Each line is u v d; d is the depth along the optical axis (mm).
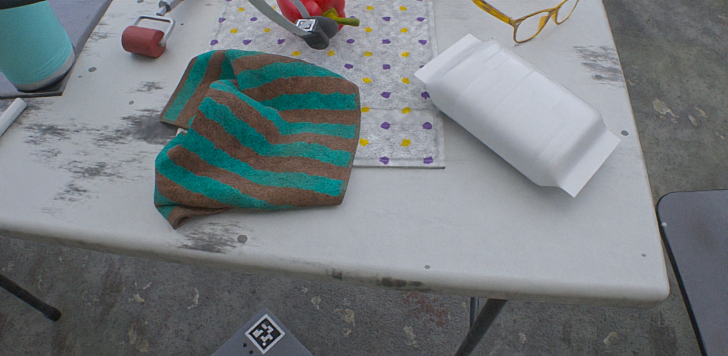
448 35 572
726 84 1529
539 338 1096
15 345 1081
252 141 460
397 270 418
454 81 465
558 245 426
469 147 484
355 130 486
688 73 1554
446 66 495
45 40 500
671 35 1658
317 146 465
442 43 564
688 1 1772
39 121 512
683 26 1687
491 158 477
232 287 1172
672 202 770
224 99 442
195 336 1106
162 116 504
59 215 446
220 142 443
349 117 494
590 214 443
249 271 442
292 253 426
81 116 514
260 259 426
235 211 448
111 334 1104
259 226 440
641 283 405
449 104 470
